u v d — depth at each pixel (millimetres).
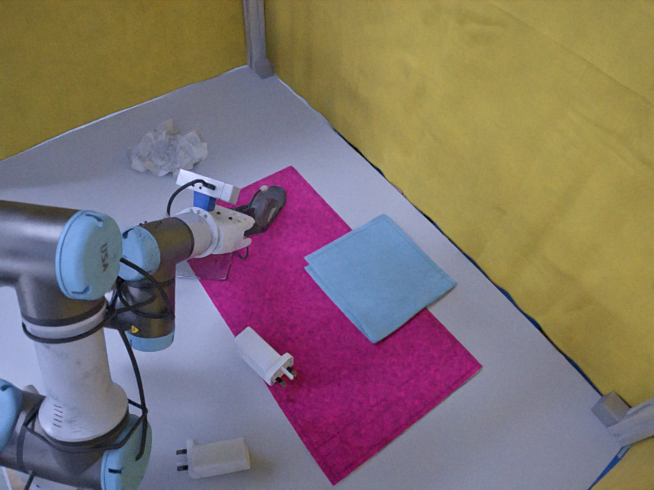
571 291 647
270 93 1099
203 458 537
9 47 777
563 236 614
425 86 714
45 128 948
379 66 786
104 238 346
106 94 988
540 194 614
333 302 751
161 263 504
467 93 645
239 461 540
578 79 485
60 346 353
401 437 626
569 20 457
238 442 552
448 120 704
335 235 835
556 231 624
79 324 351
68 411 381
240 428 625
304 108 1067
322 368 681
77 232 318
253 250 807
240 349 641
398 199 902
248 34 1080
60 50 850
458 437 627
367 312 737
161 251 499
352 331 720
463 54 612
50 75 873
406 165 861
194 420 628
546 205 613
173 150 927
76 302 343
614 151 490
